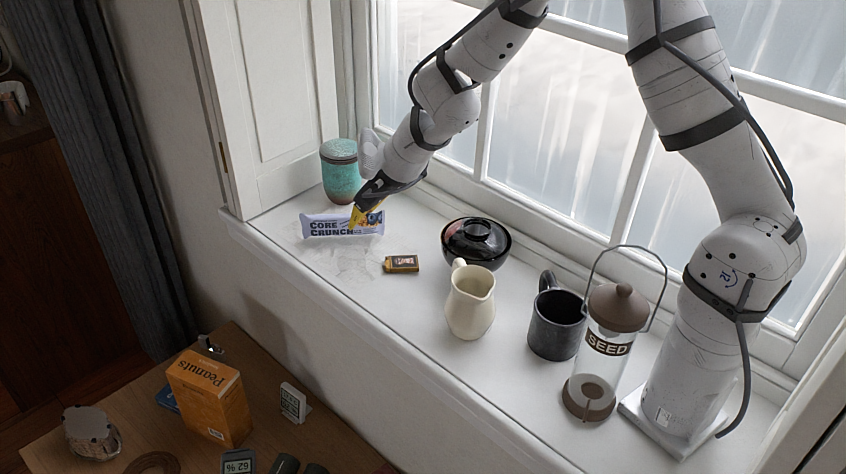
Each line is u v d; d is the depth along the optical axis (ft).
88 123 4.008
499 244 3.377
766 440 2.512
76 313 6.294
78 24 3.698
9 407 6.424
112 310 6.603
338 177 3.922
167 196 4.857
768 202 2.198
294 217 4.007
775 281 2.073
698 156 2.210
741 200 2.263
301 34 3.596
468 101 2.716
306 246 3.776
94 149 4.124
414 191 4.151
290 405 4.336
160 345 5.564
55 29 3.613
